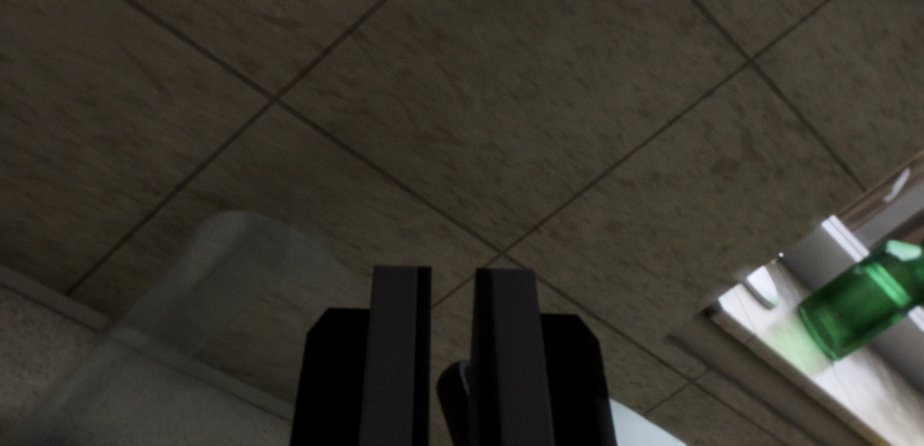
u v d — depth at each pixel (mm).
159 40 452
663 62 518
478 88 505
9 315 507
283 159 508
